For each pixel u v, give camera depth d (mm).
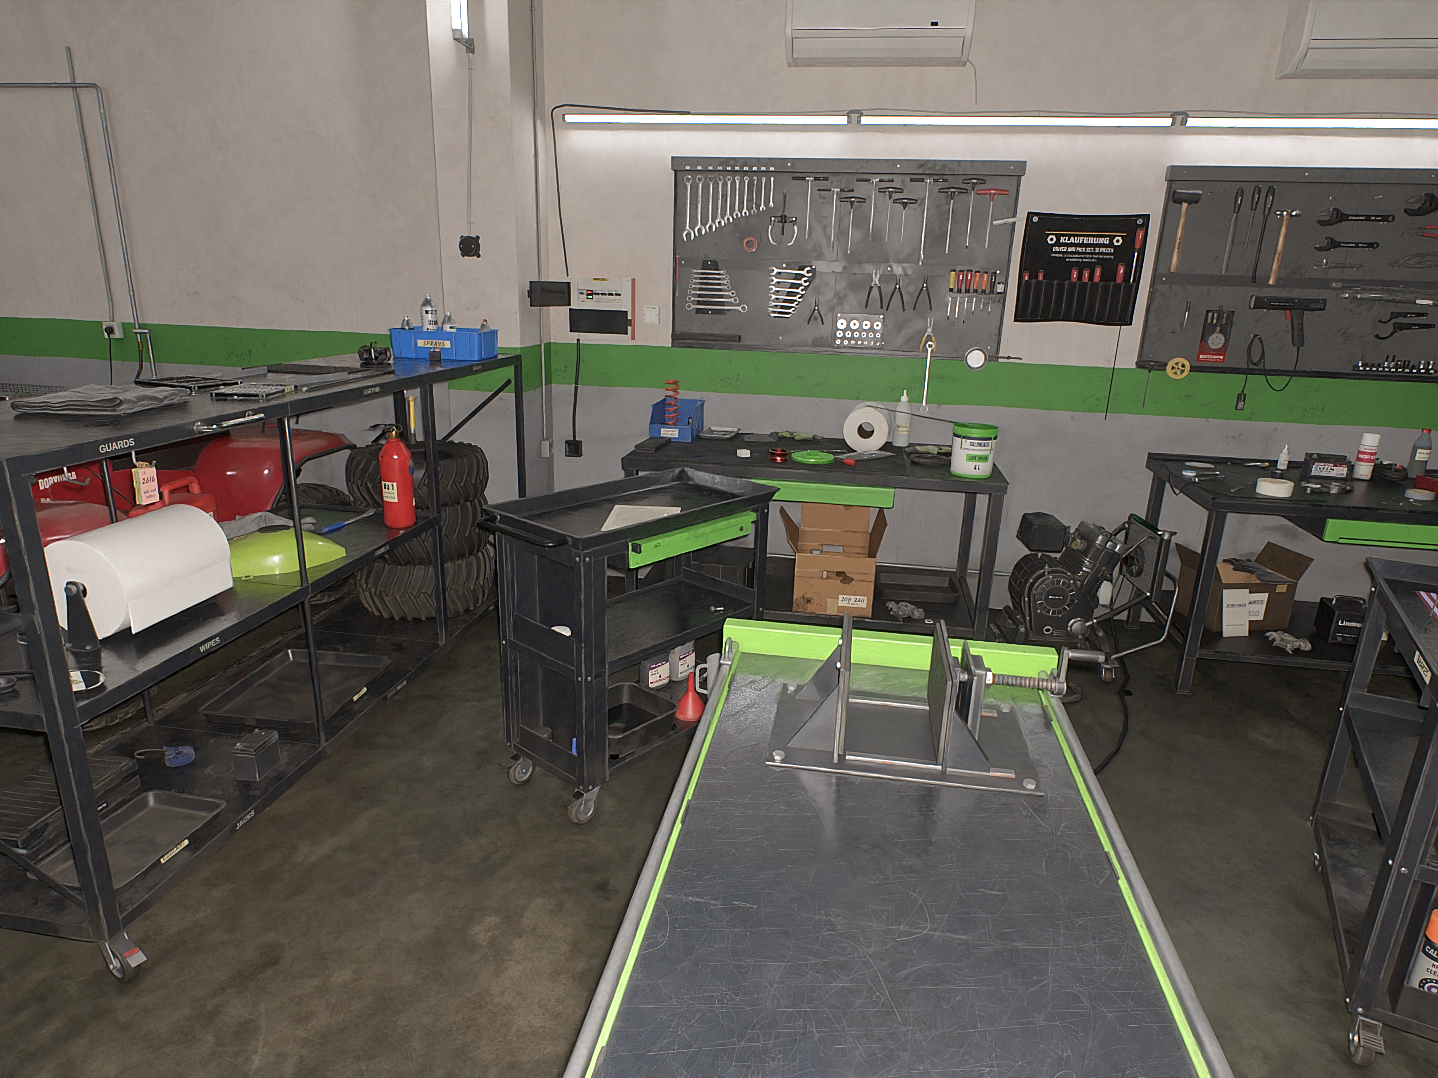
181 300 4729
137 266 4713
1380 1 3336
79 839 1848
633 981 977
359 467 3530
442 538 3362
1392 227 3697
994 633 4027
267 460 3820
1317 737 3274
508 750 2999
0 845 1912
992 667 1772
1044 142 3838
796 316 4203
